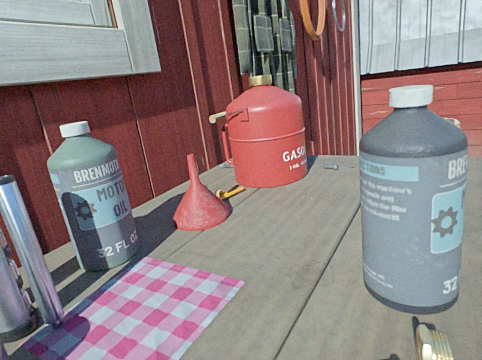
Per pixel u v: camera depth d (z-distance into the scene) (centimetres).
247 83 118.4
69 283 43.0
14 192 30.1
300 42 159.6
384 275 30.2
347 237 44.7
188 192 55.2
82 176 40.9
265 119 63.8
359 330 29.0
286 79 134.0
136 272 43.2
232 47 108.0
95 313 36.2
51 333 34.1
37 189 58.1
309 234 46.9
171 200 68.8
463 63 259.4
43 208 59.1
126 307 36.4
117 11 68.5
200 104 95.0
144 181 79.1
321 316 31.3
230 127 69.1
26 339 33.9
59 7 60.2
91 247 43.5
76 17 63.0
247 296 35.6
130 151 75.2
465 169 26.7
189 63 90.8
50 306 33.2
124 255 45.7
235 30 110.4
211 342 30.0
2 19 53.0
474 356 25.3
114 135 71.3
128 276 42.5
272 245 45.4
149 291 38.7
